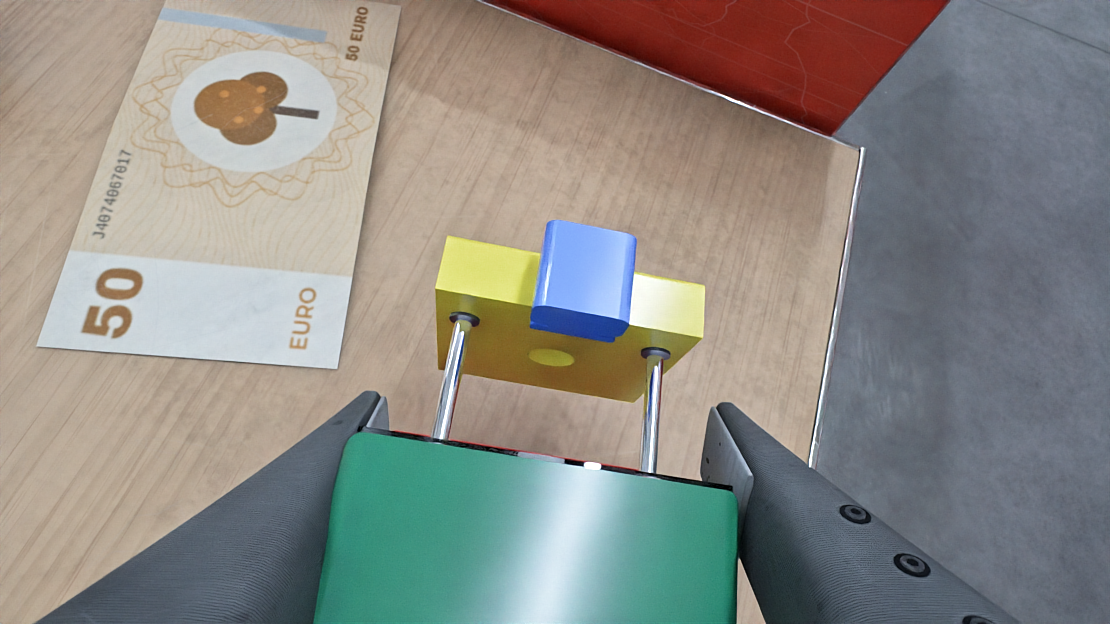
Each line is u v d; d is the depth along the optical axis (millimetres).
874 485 995
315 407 175
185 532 76
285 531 78
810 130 246
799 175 236
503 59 234
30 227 181
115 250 181
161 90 202
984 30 1478
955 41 1446
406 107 219
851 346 1087
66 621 63
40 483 157
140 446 164
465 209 207
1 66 199
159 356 173
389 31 229
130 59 208
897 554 78
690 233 218
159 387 170
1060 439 1083
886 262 1169
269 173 197
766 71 237
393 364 183
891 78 1363
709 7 222
